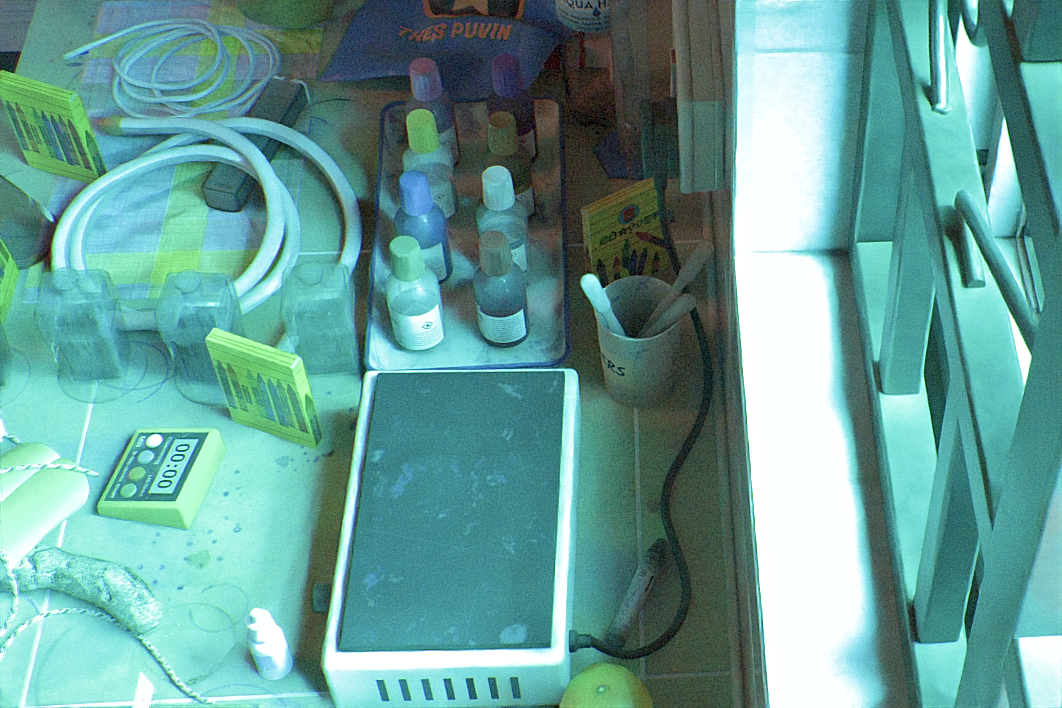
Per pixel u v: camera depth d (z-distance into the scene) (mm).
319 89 1540
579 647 1155
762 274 1121
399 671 1105
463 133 1508
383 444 1202
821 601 965
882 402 1010
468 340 1359
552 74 1565
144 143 1485
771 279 1119
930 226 805
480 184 1469
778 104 1034
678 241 1440
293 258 1392
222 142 1489
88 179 1446
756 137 1053
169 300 1375
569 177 1482
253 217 1434
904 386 1008
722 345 1336
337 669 1101
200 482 1243
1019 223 1058
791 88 1025
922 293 947
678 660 1186
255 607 1199
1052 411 565
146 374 1326
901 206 910
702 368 1353
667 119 1161
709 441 1307
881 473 1001
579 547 1242
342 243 1422
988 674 695
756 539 992
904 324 965
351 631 1106
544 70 1568
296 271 1400
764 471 1020
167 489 1227
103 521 1239
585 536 1248
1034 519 599
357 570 1136
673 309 1301
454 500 1174
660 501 1270
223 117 1509
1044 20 593
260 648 1134
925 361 1085
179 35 1570
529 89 1551
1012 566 639
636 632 1199
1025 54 605
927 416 1005
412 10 1609
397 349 1350
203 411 1306
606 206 1326
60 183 1450
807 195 1094
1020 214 1054
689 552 1243
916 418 1003
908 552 944
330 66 1536
